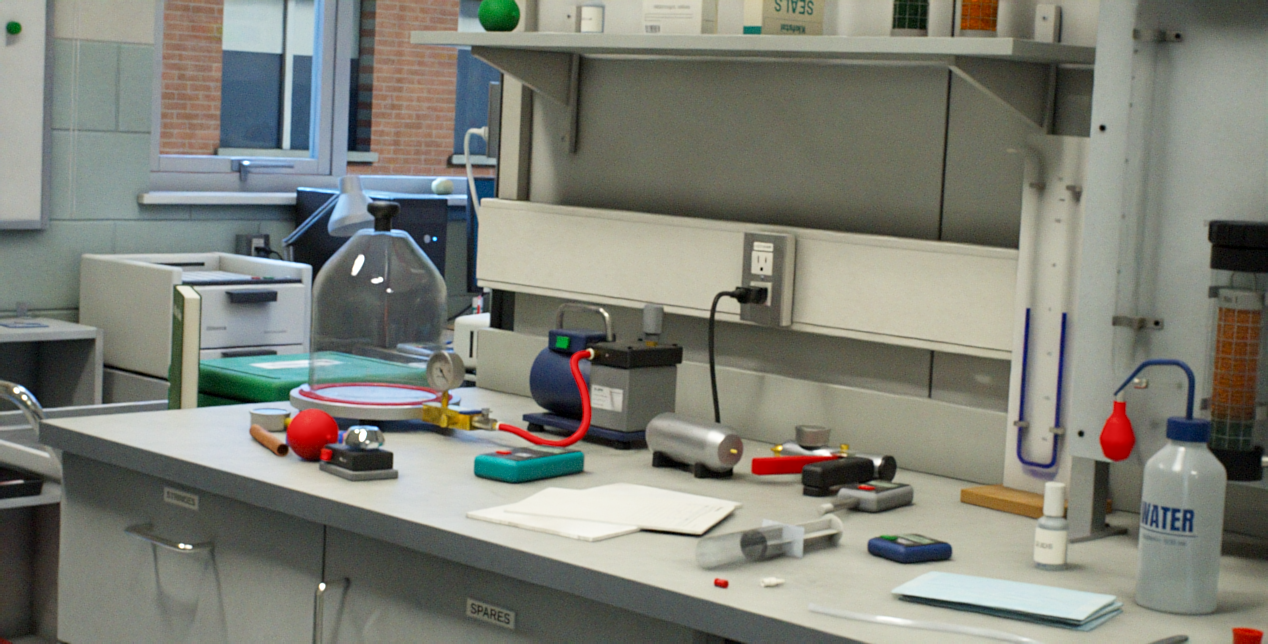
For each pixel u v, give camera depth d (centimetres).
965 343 248.6
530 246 301.5
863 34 264.3
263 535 235.4
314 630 222.3
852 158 266.1
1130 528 227.0
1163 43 211.5
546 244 299.1
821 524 208.6
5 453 288.4
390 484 231.1
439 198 498.8
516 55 291.9
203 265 490.0
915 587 188.0
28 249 468.0
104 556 259.2
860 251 259.3
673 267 281.7
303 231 495.4
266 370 315.9
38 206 466.7
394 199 489.0
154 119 498.8
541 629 203.5
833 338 269.1
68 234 474.7
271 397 303.9
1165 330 212.3
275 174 528.0
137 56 482.8
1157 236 212.6
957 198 254.9
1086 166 230.6
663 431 249.5
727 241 274.7
